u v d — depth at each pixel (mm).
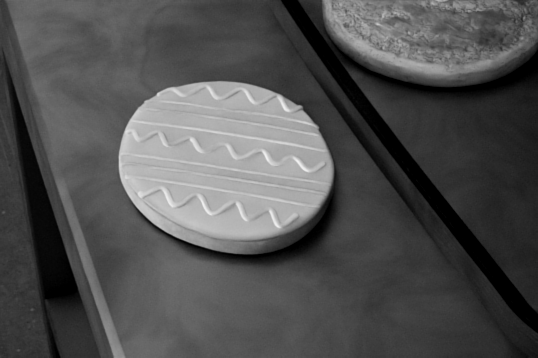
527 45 514
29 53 523
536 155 478
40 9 547
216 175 455
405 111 496
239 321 416
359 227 448
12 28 538
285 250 440
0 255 1704
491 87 508
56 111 495
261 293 425
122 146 468
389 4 527
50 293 1372
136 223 449
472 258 420
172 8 547
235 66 517
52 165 475
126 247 440
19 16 543
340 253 439
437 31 513
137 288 426
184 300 422
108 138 483
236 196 448
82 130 486
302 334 412
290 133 473
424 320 416
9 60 563
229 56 522
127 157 463
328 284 428
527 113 496
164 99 487
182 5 549
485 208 456
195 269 433
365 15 523
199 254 438
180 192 449
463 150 479
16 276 1675
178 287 427
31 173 1258
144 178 454
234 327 414
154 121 478
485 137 485
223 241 435
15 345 1587
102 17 542
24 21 540
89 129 487
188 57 521
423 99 502
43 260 1338
